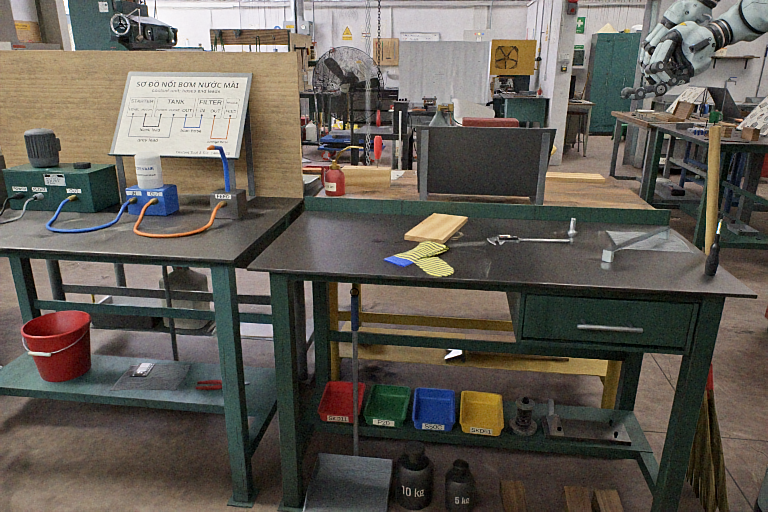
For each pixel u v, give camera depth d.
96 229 1.634
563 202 2.007
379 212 1.915
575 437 1.766
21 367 2.170
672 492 1.520
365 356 2.270
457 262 1.457
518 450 1.978
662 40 1.198
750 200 4.618
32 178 1.806
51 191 1.812
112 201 1.908
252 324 2.537
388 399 1.976
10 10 5.069
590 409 1.934
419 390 1.979
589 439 1.762
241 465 1.682
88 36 7.391
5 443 1.994
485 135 1.841
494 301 3.210
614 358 1.899
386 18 10.752
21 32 8.652
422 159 1.880
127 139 1.887
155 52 1.955
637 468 1.895
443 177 2.020
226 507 1.716
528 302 1.399
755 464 1.918
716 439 1.647
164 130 1.882
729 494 1.783
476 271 1.395
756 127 3.997
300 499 1.716
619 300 1.368
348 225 1.778
